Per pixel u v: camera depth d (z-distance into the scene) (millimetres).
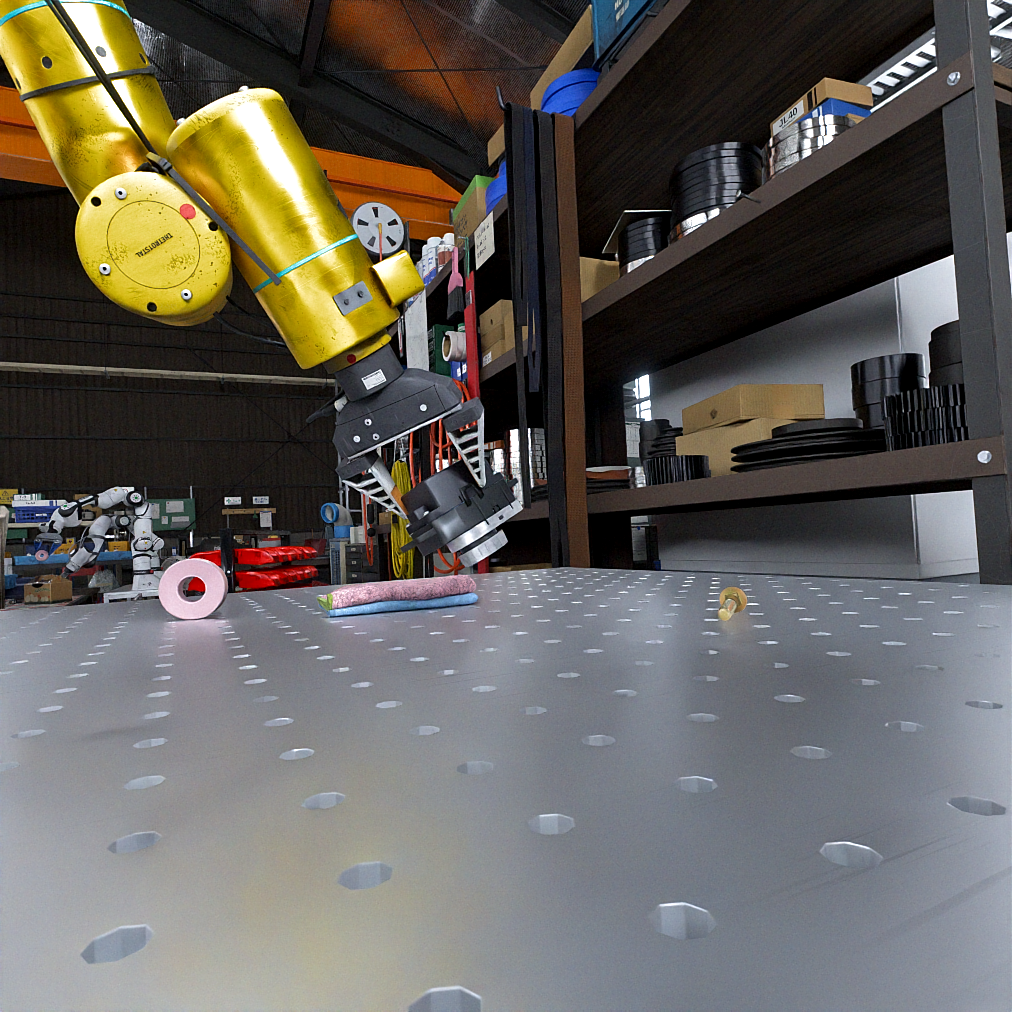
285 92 8759
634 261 1500
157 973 122
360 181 8849
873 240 1306
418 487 610
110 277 464
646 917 132
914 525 1494
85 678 420
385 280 539
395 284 544
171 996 115
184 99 10009
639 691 314
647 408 7033
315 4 7465
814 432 1216
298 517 14158
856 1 1316
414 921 134
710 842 161
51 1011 113
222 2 8096
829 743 228
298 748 253
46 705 349
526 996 111
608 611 629
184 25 8229
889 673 325
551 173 1601
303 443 14313
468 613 671
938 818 168
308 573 3413
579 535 1579
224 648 517
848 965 115
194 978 120
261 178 480
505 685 341
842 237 1285
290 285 509
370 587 714
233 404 13745
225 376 12319
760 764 212
